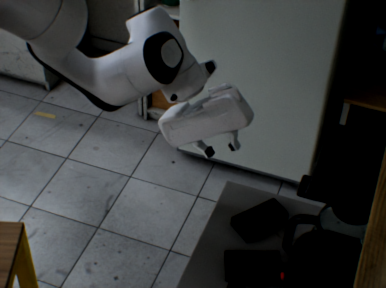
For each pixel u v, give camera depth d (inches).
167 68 44.48
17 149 112.21
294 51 89.13
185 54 48.17
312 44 87.42
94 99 46.48
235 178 108.14
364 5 108.02
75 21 37.79
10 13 35.27
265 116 98.22
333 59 87.92
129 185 106.47
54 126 116.84
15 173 107.95
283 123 97.82
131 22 46.82
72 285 91.91
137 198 104.39
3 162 109.80
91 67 45.77
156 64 44.02
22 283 58.77
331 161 42.03
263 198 56.48
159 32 45.93
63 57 40.74
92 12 129.72
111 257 95.65
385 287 26.12
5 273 51.08
